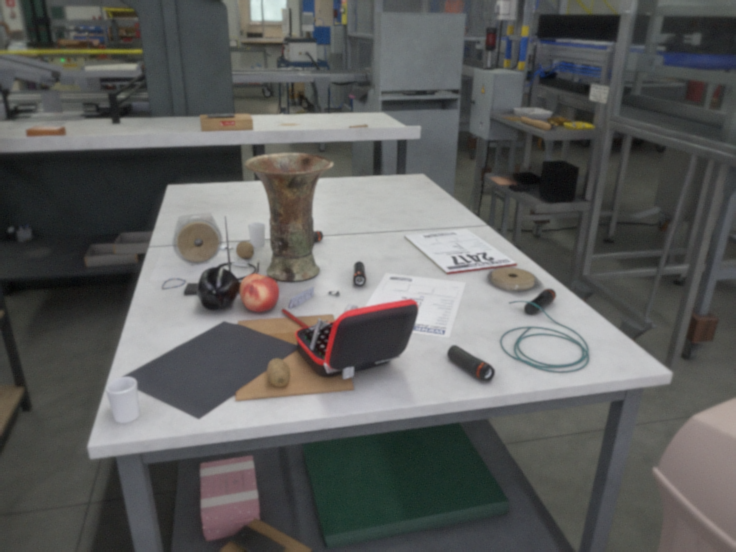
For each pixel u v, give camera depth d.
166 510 1.925
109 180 3.316
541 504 1.634
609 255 3.421
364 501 1.571
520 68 3.597
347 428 1.063
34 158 3.188
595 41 3.460
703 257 2.524
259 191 2.280
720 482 1.163
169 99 3.358
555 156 6.927
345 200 2.183
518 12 3.646
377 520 1.512
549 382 1.110
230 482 1.571
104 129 2.953
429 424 1.100
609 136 2.926
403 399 1.055
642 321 2.762
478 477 1.658
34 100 3.830
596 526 1.322
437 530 1.548
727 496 1.151
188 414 1.008
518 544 1.509
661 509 1.953
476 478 1.654
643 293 3.495
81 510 1.919
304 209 1.461
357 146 4.194
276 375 1.054
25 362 2.726
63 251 3.127
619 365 1.167
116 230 3.433
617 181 4.118
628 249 4.161
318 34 12.888
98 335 2.964
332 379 1.103
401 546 1.499
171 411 1.015
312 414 1.013
